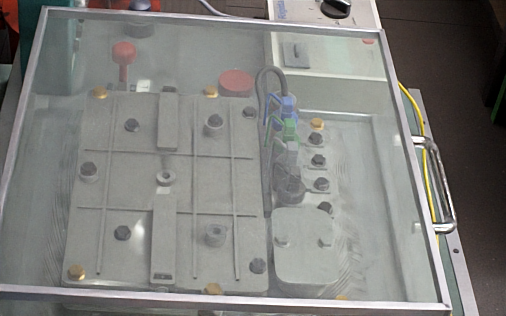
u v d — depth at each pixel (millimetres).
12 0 1907
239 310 582
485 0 2628
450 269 912
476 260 2142
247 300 580
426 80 2645
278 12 949
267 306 581
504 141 2482
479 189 2326
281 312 585
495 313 2027
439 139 2455
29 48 841
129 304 574
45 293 565
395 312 591
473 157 2416
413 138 766
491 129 2514
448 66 2711
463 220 2236
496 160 2418
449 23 2887
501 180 2362
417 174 685
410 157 699
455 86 2641
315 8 963
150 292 575
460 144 2450
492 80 2529
